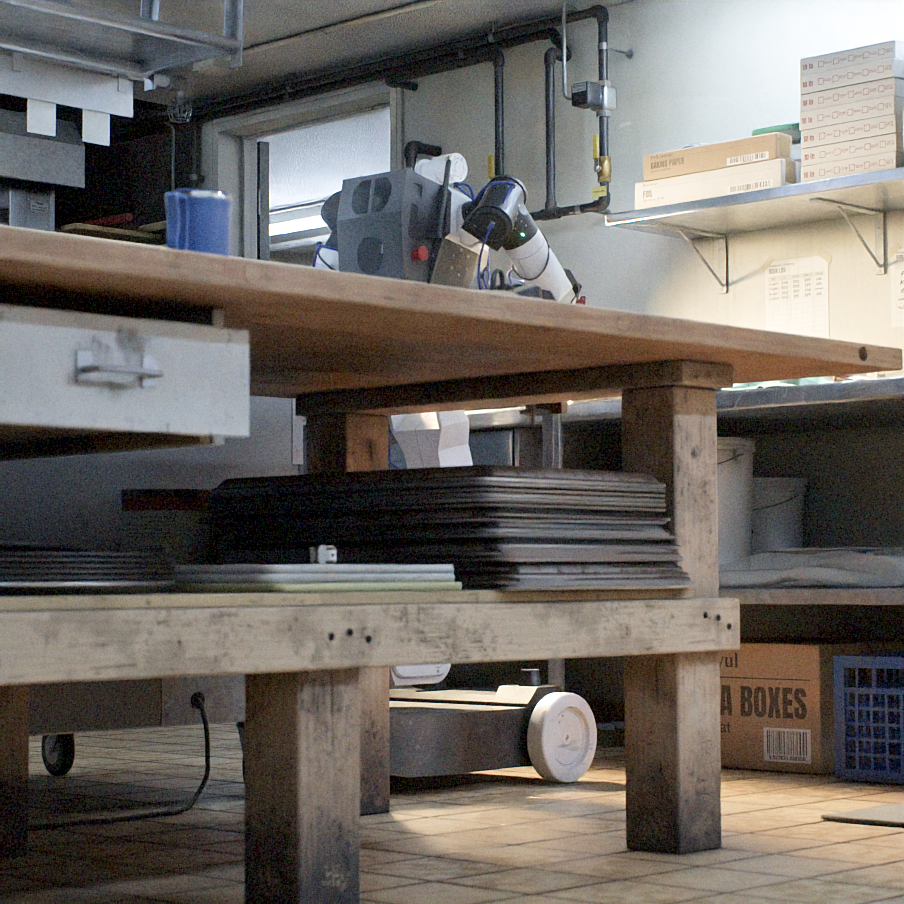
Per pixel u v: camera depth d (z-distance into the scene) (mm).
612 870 3304
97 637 2605
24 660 2526
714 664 3568
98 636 2606
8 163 6899
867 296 5445
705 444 3577
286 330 3067
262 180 7429
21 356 2512
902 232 5380
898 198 5223
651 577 3365
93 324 2590
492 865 3366
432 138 6575
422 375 3766
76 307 2793
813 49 5591
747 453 5095
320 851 2908
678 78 5904
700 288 5823
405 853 3530
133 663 2642
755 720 4984
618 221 5569
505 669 6277
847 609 5452
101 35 4406
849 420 5135
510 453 5312
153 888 3139
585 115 6139
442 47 6372
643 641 3371
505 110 6362
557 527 3269
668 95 5927
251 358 3457
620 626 3331
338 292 2744
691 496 3543
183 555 3706
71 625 2577
